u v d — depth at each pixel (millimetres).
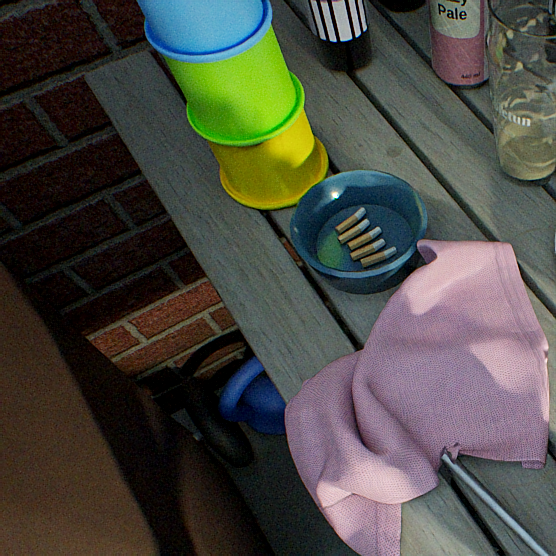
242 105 440
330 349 478
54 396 511
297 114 474
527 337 475
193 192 537
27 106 656
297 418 439
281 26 623
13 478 361
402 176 547
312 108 578
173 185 540
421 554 417
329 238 509
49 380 523
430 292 482
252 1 401
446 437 447
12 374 455
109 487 502
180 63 411
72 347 654
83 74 663
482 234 524
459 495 953
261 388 1123
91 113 699
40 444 426
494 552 419
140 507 545
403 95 586
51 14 605
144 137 562
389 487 408
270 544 1130
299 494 1167
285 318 488
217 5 381
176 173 545
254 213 529
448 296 488
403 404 447
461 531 423
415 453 412
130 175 785
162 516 590
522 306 492
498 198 538
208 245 515
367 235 502
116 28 647
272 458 1195
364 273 462
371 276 464
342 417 411
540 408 447
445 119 575
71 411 528
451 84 583
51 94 660
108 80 590
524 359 462
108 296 917
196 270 977
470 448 443
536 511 429
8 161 688
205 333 1108
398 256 503
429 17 534
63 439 471
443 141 564
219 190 538
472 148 561
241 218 527
